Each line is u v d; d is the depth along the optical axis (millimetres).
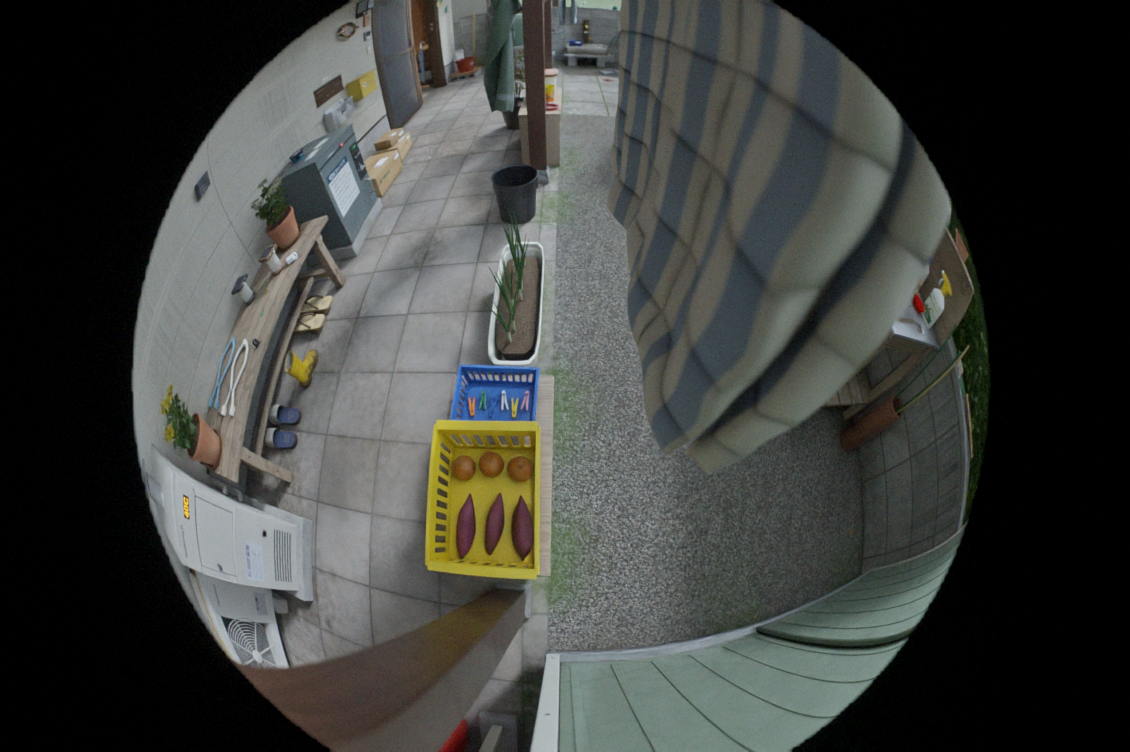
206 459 726
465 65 3197
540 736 337
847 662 279
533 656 972
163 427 513
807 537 1112
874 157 81
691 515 1193
